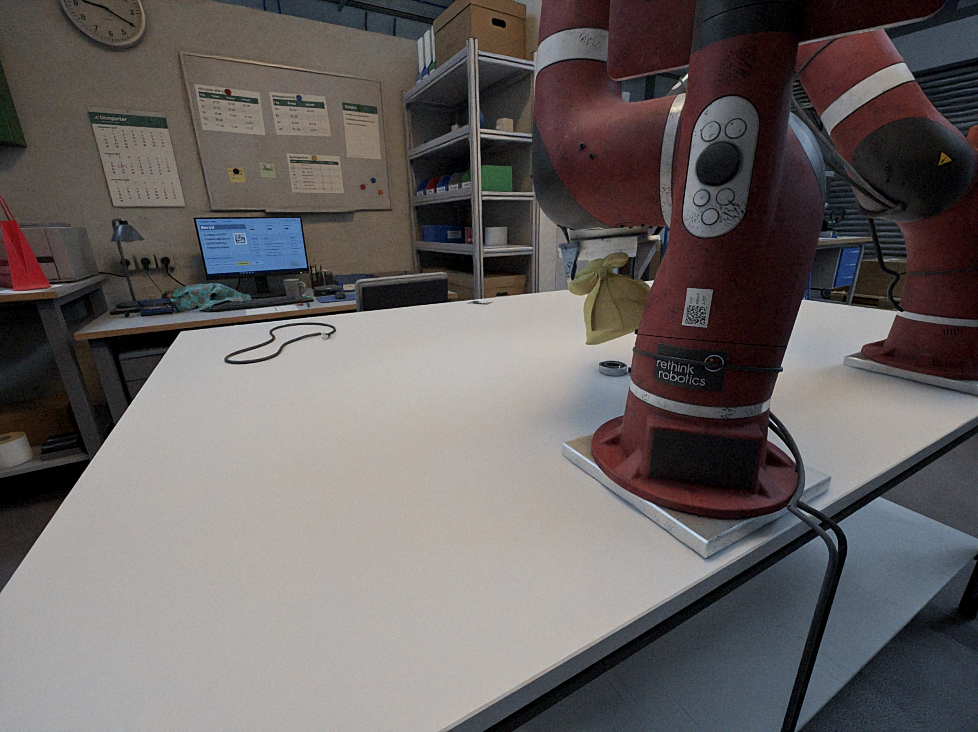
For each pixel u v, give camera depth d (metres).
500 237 2.447
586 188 0.486
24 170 1.957
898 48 5.356
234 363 0.904
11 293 1.513
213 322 1.808
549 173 0.507
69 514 0.433
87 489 0.475
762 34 0.324
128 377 1.764
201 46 2.157
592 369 0.831
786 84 0.337
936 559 1.127
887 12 0.320
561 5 0.478
